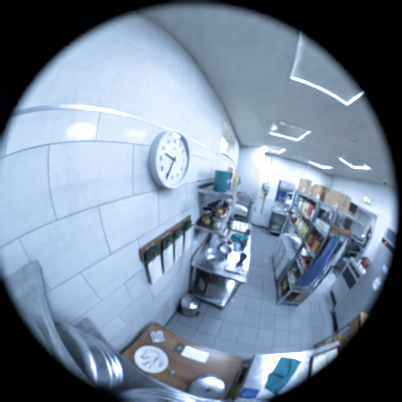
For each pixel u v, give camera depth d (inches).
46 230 5.27
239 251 58.44
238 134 86.73
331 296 31.50
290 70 8.20
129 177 15.20
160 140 16.42
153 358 12.57
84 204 9.78
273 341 25.19
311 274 34.16
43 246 4.69
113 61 4.16
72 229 8.53
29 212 3.18
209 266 48.22
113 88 7.28
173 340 20.21
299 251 52.95
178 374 8.39
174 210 28.75
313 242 41.75
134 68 7.37
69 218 8.10
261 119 47.80
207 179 45.08
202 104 27.45
